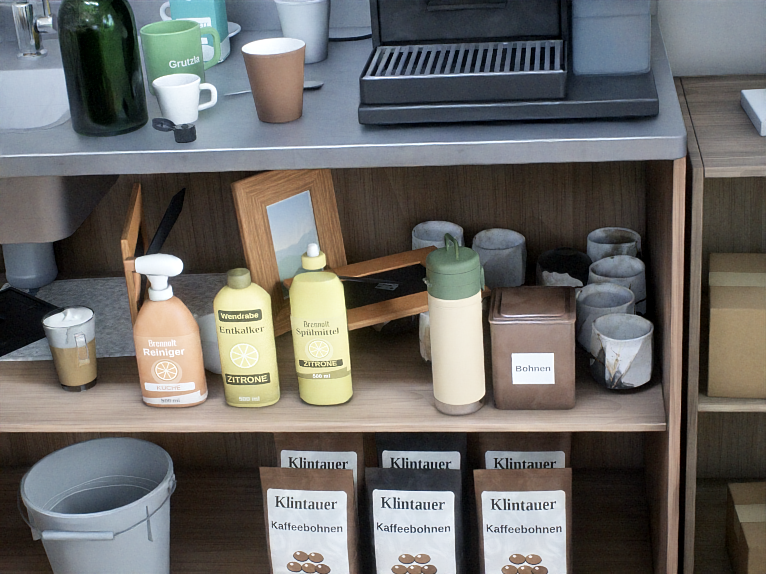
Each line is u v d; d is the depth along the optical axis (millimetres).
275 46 1810
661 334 1943
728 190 2268
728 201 2276
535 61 1727
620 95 1692
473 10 1820
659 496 2043
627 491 2429
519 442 2114
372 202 2348
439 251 1859
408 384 2001
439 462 2129
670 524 1879
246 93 1920
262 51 1807
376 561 2068
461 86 1698
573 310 1873
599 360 1923
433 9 1802
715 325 1966
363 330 2171
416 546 2039
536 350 1869
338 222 2230
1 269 2482
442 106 1706
